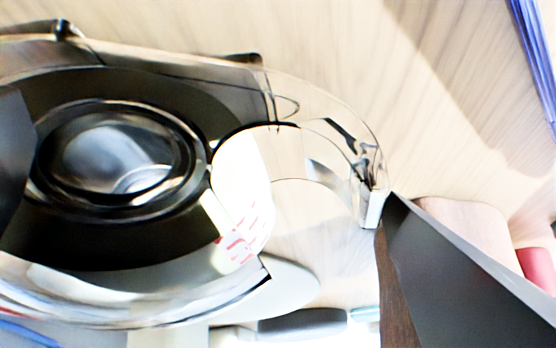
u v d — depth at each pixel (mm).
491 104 117
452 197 182
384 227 104
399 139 126
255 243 82
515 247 305
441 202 173
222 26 76
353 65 91
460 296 80
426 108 113
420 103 110
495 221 193
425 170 150
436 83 103
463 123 124
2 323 221
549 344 63
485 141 137
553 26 91
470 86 107
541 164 164
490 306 73
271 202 86
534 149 150
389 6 78
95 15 69
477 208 186
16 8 65
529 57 92
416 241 91
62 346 264
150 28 73
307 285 263
